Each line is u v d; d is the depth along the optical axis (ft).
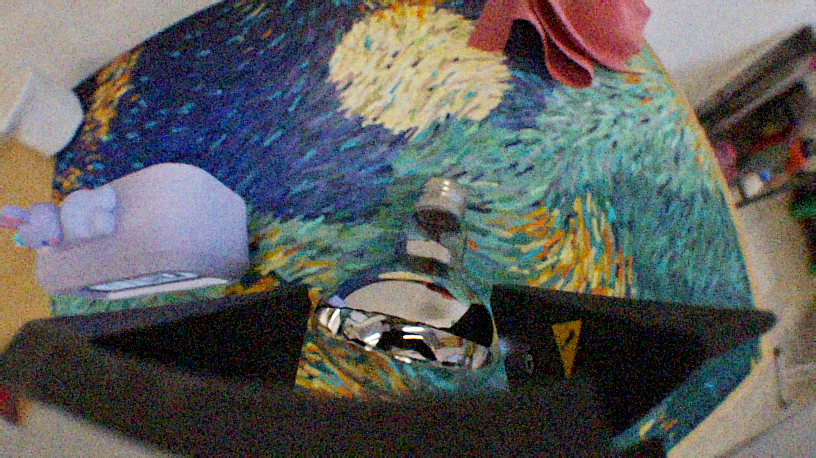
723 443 2.777
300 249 0.584
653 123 0.682
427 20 0.727
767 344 0.543
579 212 0.614
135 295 0.497
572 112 0.672
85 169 0.615
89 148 0.630
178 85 0.673
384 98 0.664
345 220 0.599
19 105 0.409
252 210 0.599
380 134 0.643
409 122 0.651
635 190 0.631
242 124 0.645
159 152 0.627
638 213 0.619
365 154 0.631
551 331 0.217
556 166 0.636
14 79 0.418
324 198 0.608
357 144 0.636
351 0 0.742
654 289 0.578
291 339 0.319
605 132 0.664
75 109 0.606
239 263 0.477
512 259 0.588
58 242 0.265
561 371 0.196
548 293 0.258
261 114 0.651
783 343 3.143
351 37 0.707
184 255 0.348
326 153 0.630
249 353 0.221
